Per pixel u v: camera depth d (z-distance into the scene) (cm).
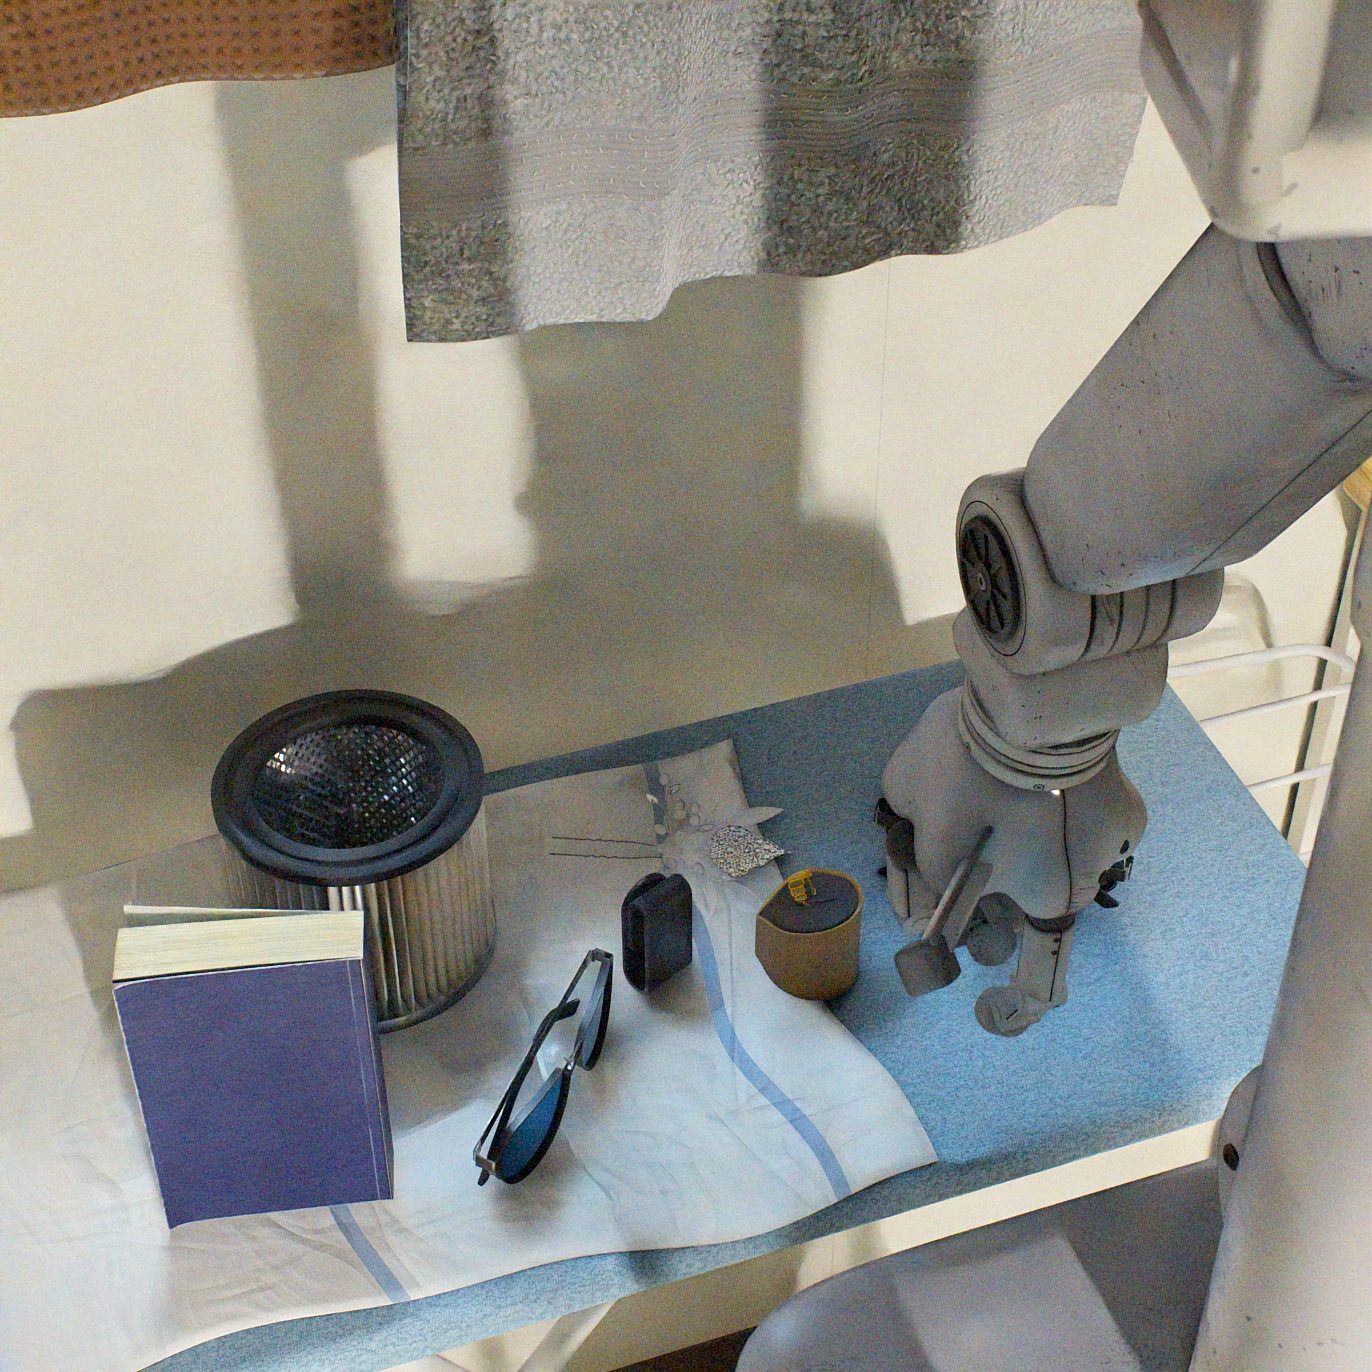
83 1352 113.6
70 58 82.9
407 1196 120.1
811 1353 76.2
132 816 145.1
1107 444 71.9
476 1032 127.8
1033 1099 124.4
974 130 97.1
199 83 116.7
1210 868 136.4
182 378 126.9
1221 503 68.2
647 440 139.9
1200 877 135.9
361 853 120.9
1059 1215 80.3
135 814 145.0
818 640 154.9
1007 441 149.4
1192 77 24.7
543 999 129.5
